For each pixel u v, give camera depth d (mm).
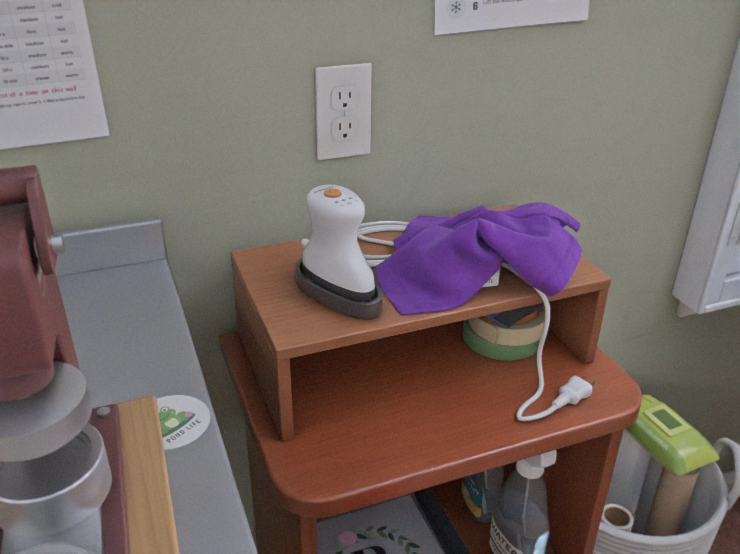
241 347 922
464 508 1119
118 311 756
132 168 822
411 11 855
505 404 837
